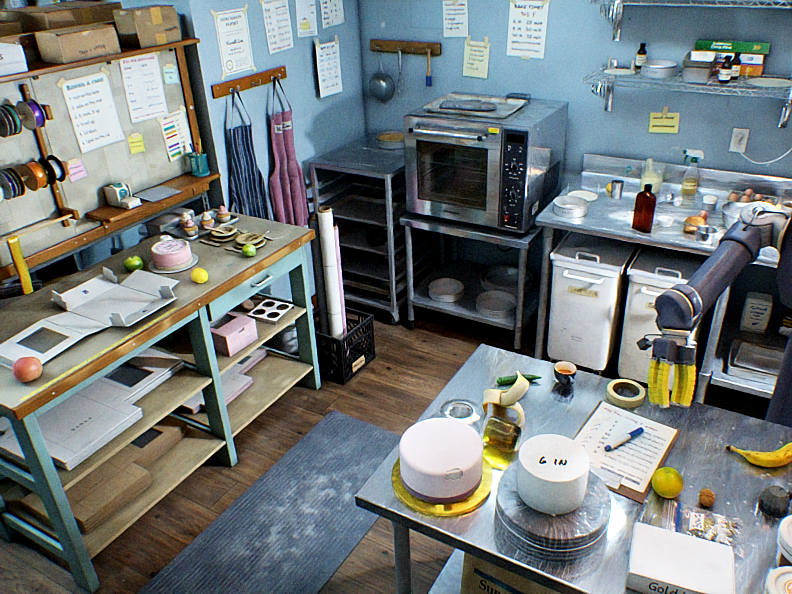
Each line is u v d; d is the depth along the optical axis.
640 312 3.097
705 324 3.748
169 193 2.904
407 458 1.571
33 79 2.439
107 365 2.218
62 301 2.461
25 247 2.555
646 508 1.559
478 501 1.578
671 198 3.188
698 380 3.454
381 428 3.195
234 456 2.997
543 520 1.441
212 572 2.508
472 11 3.618
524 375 1.998
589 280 3.101
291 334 3.633
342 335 3.555
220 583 2.464
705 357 3.061
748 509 1.547
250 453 3.077
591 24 3.347
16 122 2.282
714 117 3.256
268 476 2.937
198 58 3.001
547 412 1.875
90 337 2.306
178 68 2.988
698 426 1.804
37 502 2.549
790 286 1.993
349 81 4.034
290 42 3.497
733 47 3.020
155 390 2.692
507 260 4.212
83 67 2.597
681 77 3.079
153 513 2.778
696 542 1.410
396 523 1.678
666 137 3.408
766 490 1.534
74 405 2.556
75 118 2.612
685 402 1.583
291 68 3.552
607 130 3.541
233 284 2.670
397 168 3.593
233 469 2.990
